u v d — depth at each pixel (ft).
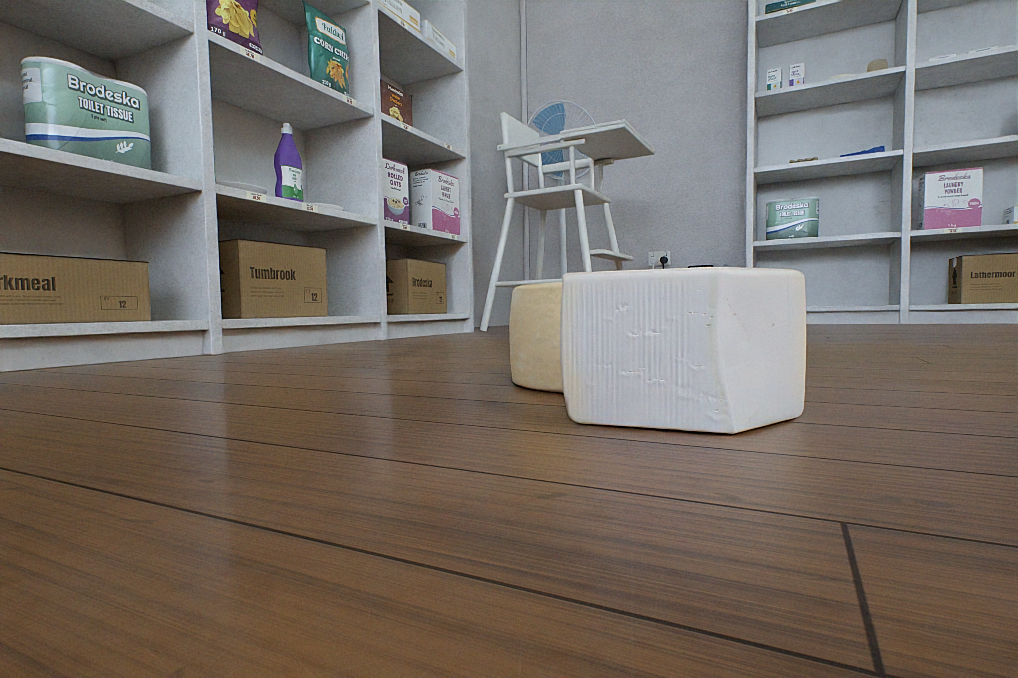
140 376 2.774
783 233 8.636
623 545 0.704
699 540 0.716
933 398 1.744
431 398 1.909
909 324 7.563
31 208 3.997
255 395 2.056
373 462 1.112
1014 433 1.270
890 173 8.554
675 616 0.542
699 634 0.512
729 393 1.297
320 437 1.344
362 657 0.487
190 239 4.174
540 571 0.638
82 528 0.798
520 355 2.077
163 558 0.693
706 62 9.694
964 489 0.898
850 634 0.510
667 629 0.521
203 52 4.068
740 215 9.576
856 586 0.595
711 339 1.308
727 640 0.502
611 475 0.998
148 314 3.843
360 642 0.509
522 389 2.085
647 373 1.358
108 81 3.803
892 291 8.342
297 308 5.051
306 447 1.247
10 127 3.892
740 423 1.299
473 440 1.284
